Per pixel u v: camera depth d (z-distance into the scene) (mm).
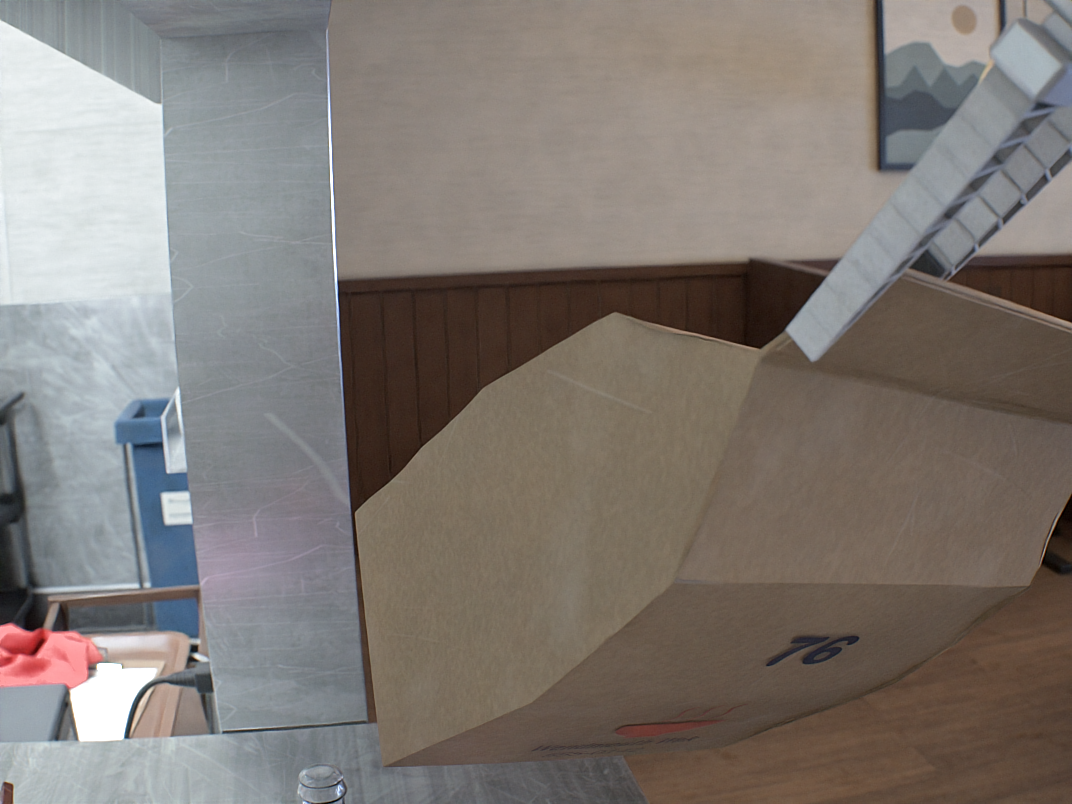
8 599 3496
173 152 817
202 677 989
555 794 815
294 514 887
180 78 807
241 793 813
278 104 827
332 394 876
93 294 3479
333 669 918
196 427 859
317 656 913
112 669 1626
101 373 3527
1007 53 226
